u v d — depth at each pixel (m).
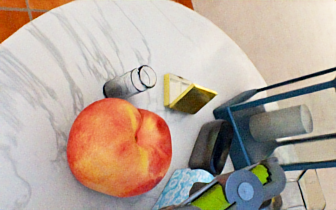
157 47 0.398
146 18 0.397
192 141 0.403
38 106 0.268
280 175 0.131
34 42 0.280
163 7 0.427
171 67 0.408
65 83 0.292
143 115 0.264
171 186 0.342
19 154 0.247
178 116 0.395
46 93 0.276
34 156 0.255
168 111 0.384
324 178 1.335
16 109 0.254
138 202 0.319
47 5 1.125
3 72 0.254
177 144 0.381
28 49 0.274
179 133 0.389
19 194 0.240
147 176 0.241
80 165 0.229
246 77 0.549
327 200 1.339
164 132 0.259
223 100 0.478
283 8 1.342
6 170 0.237
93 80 0.316
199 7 1.643
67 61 0.300
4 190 0.233
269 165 0.134
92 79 0.315
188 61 0.438
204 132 0.403
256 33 1.448
